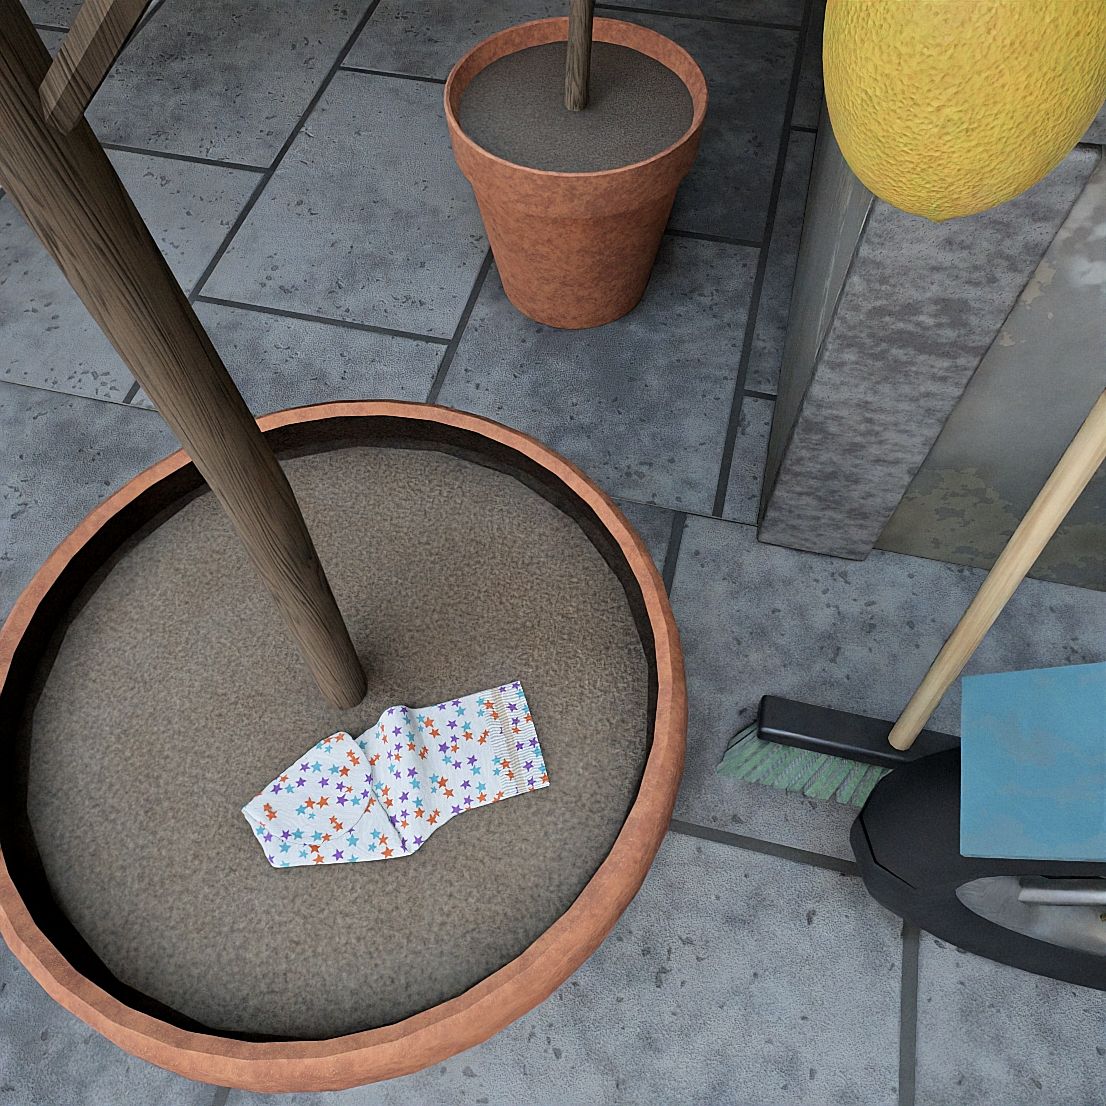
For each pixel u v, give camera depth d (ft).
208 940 1.872
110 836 1.985
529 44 3.982
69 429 4.100
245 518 1.398
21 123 0.845
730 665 3.446
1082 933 2.599
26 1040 2.836
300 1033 1.782
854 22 0.552
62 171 0.891
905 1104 2.714
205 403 1.184
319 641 1.800
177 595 2.294
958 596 3.583
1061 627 3.505
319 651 1.835
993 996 2.853
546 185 3.463
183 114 5.299
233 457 1.278
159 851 1.966
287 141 5.168
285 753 2.074
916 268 2.389
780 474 3.298
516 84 3.821
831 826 3.129
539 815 1.992
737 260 4.600
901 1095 2.725
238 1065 1.631
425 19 5.784
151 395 1.162
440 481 2.464
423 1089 2.747
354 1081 1.702
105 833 1.989
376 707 2.128
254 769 2.056
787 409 3.485
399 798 1.983
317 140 5.156
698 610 3.570
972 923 2.573
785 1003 2.852
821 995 2.863
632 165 3.429
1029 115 0.544
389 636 2.223
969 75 0.527
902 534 3.584
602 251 3.851
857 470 3.159
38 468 3.988
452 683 2.156
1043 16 0.500
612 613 2.247
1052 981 2.874
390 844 1.943
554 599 2.270
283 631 2.235
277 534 1.454
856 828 2.392
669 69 3.881
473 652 2.197
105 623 2.256
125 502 2.284
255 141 5.162
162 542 2.377
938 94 0.541
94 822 2.002
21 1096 2.759
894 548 3.680
